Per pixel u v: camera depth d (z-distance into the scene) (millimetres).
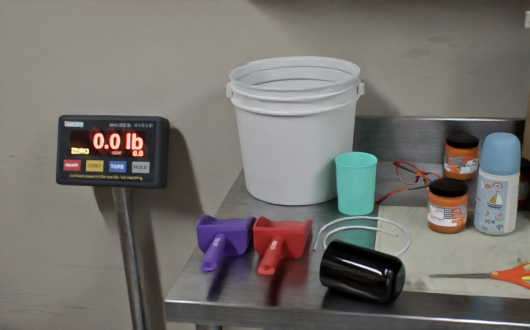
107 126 1492
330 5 1380
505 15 1326
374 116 1438
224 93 1497
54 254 1757
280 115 1196
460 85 1396
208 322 995
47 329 1863
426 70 1396
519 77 1368
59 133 1514
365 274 933
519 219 1183
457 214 1126
